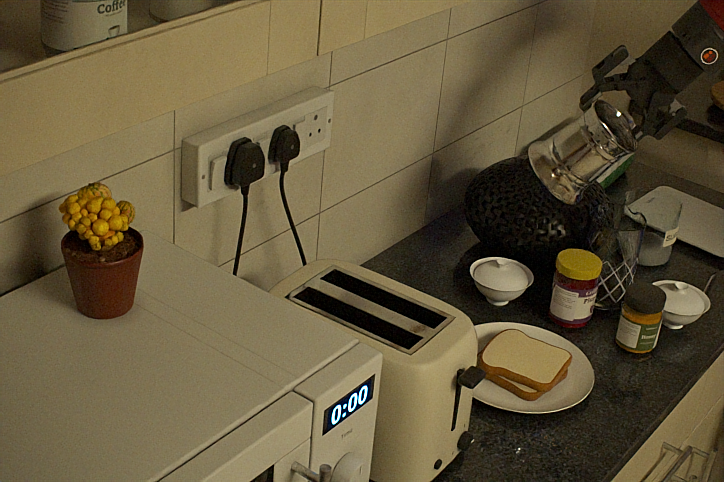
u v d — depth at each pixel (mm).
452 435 1378
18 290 1189
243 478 1020
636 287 1664
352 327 1331
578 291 1680
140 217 1353
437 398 1305
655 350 1692
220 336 1153
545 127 2235
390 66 1689
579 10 2170
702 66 1491
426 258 1868
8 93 768
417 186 1891
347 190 1716
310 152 1539
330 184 1671
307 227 1662
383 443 1328
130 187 1319
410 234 1932
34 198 1199
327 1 1031
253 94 1446
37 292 1189
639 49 2530
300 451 1089
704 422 1966
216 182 1385
